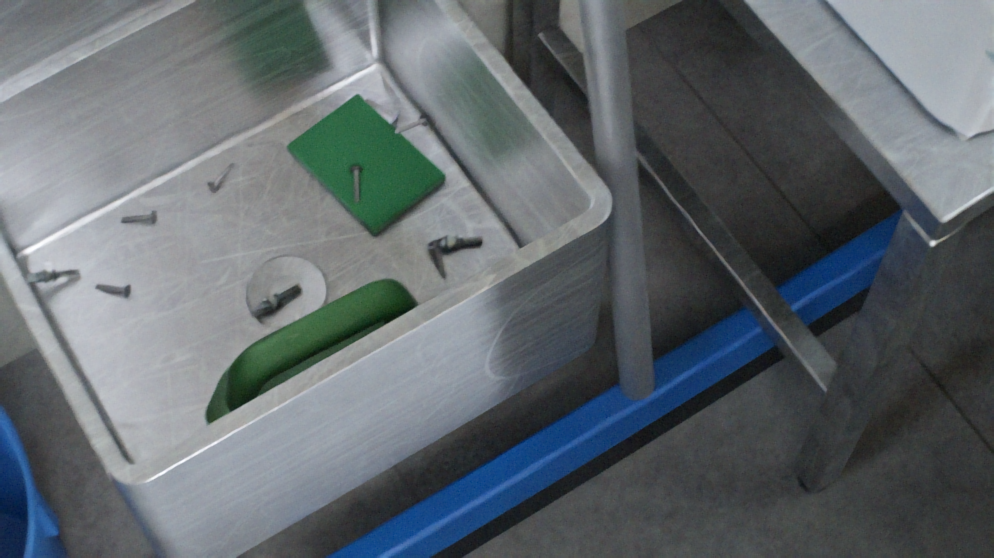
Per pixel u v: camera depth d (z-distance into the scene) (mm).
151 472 874
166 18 1030
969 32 786
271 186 1160
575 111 1375
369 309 1019
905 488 1208
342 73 1197
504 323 984
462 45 1028
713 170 1346
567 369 1258
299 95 1187
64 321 1107
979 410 1239
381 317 1023
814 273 1216
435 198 1155
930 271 893
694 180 1341
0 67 982
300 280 1122
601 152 966
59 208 1121
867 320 971
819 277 1213
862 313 973
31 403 1242
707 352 1181
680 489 1209
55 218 1127
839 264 1218
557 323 1033
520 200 1085
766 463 1219
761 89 1387
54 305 1113
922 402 1243
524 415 1239
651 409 1173
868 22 871
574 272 984
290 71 1157
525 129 1003
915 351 1265
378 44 1190
